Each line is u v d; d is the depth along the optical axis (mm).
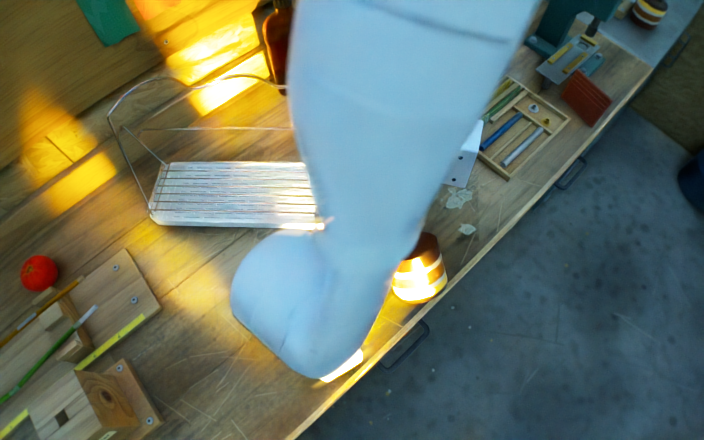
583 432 1237
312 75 134
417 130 134
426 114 130
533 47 828
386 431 1268
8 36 405
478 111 143
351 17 114
